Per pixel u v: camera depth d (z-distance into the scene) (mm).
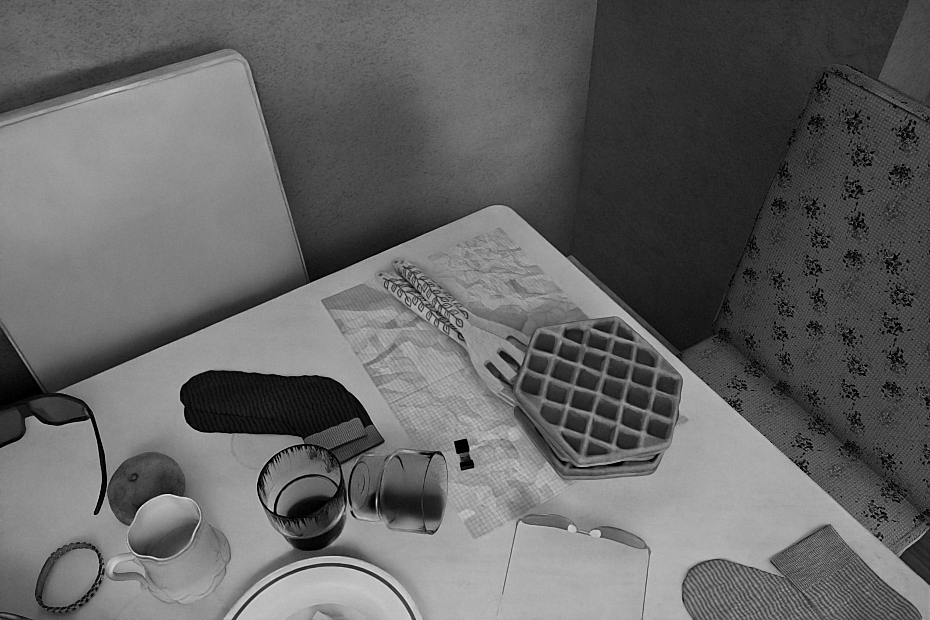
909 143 972
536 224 1943
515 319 1013
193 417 911
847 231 1084
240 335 1009
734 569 759
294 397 921
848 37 1143
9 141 1018
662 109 1558
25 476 865
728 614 728
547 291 1048
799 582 743
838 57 1171
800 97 1260
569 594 751
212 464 869
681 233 1667
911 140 969
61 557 794
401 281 1049
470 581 764
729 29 1328
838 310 1136
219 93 1133
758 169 1402
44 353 1201
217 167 1188
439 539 796
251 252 1299
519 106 1655
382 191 1588
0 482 861
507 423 896
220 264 1277
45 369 1217
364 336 1000
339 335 1004
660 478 839
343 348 987
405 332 1003
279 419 900
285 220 1308
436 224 1739
